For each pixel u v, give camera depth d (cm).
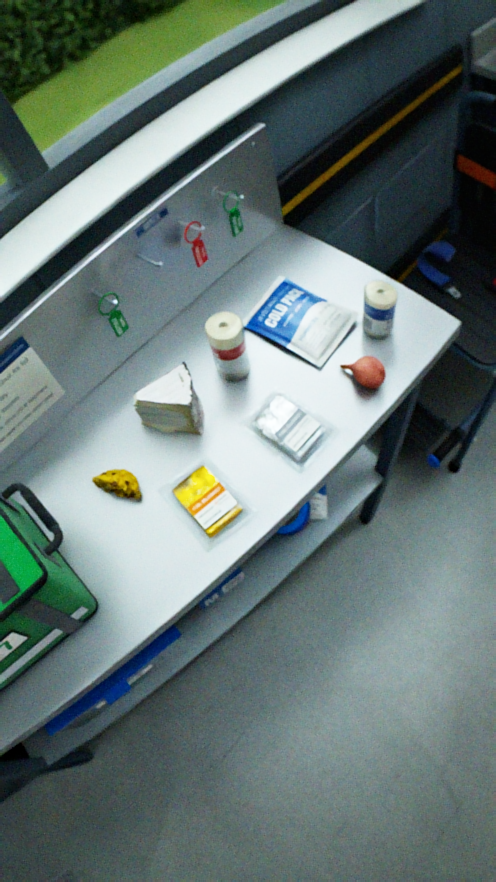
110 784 136.2
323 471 58.5
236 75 58.8
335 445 58.6
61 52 344.9
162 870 118.6
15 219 68.1
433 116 72.0
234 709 126.9
